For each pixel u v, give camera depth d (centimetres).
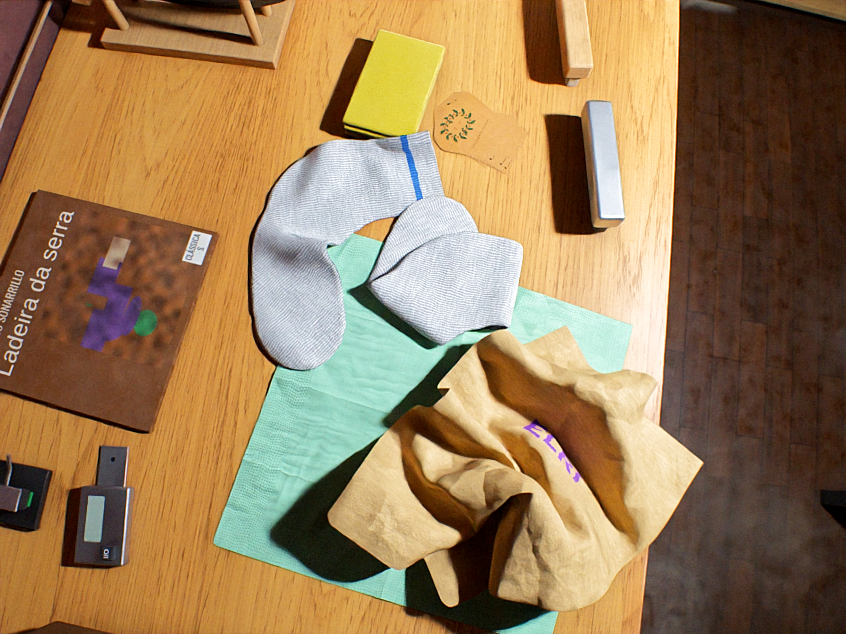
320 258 51.3
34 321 51.1
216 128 56.6
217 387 51.1
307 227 54.2
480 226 55.3
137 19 57.6
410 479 49.2
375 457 48.1
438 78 58.7
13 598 46.4
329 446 50.2
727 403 139.4
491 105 58.2
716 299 145.2
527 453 48.8
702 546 131.7
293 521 48.7
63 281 52.0
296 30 59.4
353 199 55.0
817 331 144.4
